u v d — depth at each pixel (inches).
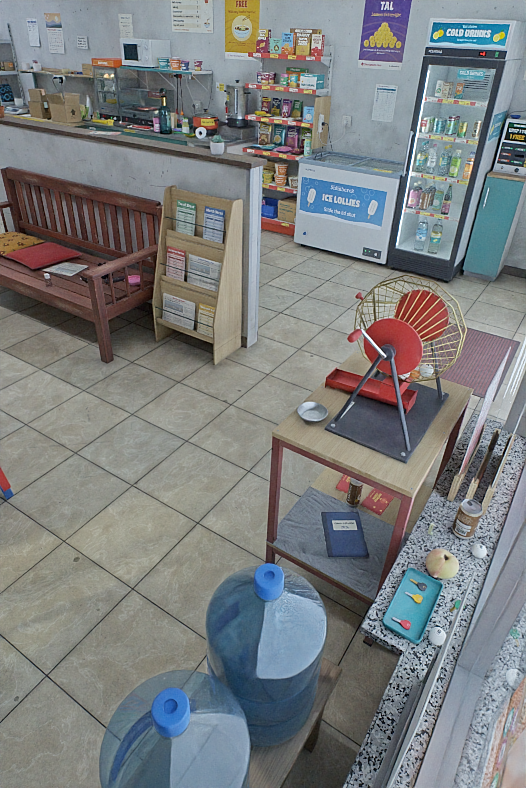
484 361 138.29
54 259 145.17
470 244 181.19
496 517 63.30
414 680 46.88
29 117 257.18
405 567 56.89
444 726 43.27
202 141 209.41
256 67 207.50
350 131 198.91
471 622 51.13
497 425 78.49
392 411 66.55
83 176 144.63
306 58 184.98
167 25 220.26
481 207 173.73
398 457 59.31
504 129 164.09
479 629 43.88
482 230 176.91
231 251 121.66
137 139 132.20
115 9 230.46
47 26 255.85
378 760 41.58
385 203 179.56
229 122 213.73
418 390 70.71
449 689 45.76
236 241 122.00
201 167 121.42
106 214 146.66
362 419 64.95
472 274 187.82
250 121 219.84
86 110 256.55
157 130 220.29
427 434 63.66
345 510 80.03
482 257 181.00
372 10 175.98
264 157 222.26
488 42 142.67
